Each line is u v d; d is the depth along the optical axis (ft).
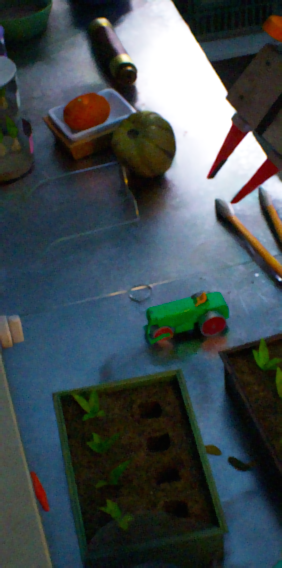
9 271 4.807
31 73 5.978
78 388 4.040
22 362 4.405
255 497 3.842
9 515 2.562
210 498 3.678
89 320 4.548
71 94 5.790
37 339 4.492
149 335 4.459
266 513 3.788
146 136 5.000
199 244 4.838
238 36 10.337
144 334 4.465
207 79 5.795
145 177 5.147
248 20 10.497
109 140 5.358
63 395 4.024
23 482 2.630
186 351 4.379
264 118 4.119
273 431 3.867
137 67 5.935
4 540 2.511
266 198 4.917
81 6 6.492
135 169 5.079
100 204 5.094
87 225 4.991
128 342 4.440
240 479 3.904
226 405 4.160
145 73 5.884
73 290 4.687
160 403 3.999
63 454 3.822
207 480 3.693
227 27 10.425
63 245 4.904
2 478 2.643
